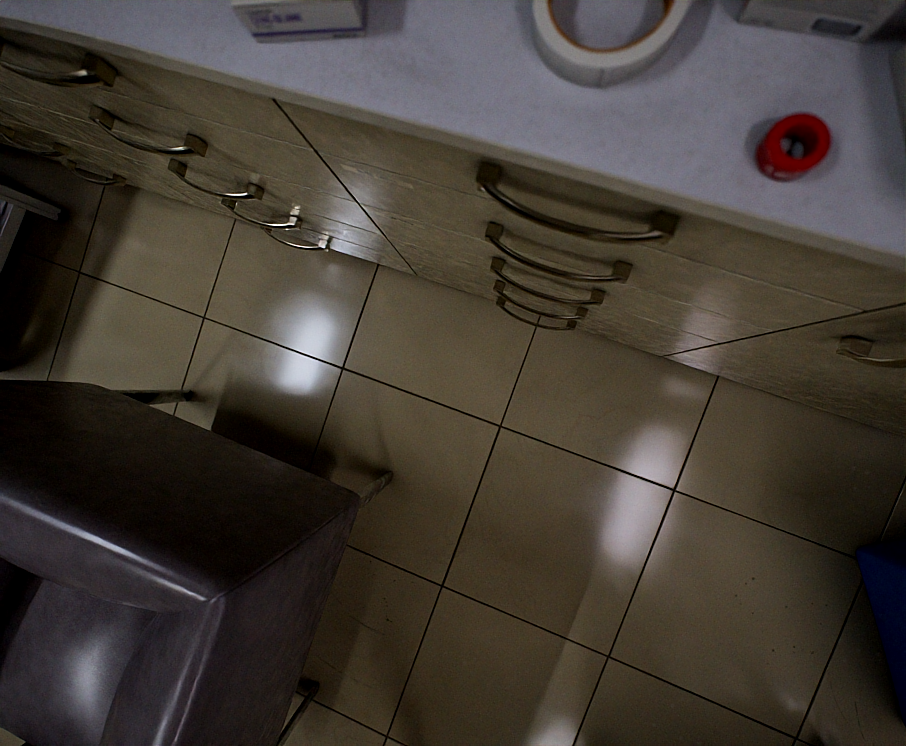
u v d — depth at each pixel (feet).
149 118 1.928
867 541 3.322
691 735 3.533
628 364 3.578
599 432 3.620
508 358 3.729
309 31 1.044
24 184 4.474
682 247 1.371
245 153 1.947
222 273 4.138
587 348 3.628
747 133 0.922
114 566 1.618
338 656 3.997
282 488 2.489
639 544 3.580
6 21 1.242
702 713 3.519
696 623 3.519
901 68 0.854
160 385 4.253
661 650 3.562
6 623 2.663
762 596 3.441
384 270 3.889
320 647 4.024
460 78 1.016
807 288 1.344
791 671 3.414
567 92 0.979
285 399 4.049
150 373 4.269
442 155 1.330
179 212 4.202
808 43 0.903
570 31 0.976
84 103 2.039
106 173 3.742
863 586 3.329
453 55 1.018
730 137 0.928
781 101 0.912
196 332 4.185
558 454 3.674
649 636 3.576
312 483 2.747
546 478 3.691
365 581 3.950
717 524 3.487
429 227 2.106
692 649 3.525
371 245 2.957
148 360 4.271
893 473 3.290
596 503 3.630
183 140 2.072
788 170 0.871
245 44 1.100
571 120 0.978
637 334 2.791
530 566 3.719
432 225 2.062
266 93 1.144
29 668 2.554
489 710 3.787
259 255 4.077
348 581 3.974
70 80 1.511
